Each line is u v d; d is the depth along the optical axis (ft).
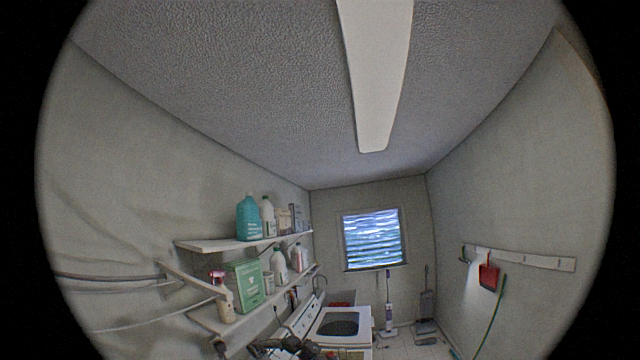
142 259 0.979
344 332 4.016
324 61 1.577
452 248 4.658
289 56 1.459
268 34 1.157
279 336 2.401
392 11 0.821
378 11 0.839
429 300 5.003
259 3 0.827
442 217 5.650
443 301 4.572
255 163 4.216
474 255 3.211
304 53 1.447
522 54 0.764
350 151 4.115
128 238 0.878
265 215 3.118
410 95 2.157
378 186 7.778
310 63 1.587
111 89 0.645
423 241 6.526
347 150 4.039
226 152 3.138
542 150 1.064
